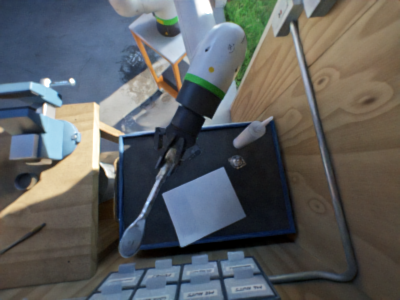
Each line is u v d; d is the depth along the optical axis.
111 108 1.612
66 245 0.561
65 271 0.546
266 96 0.783
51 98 0.574
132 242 0.291
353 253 0.398
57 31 1.782
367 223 0.357
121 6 0.659
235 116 1.411
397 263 0.307
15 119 0.475
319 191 0.492
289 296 0.392
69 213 0.581
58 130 0.586
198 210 0.636
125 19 1.813
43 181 0.602
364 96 0.337
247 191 0.650
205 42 0.320
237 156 0.658
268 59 0.728
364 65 0.331
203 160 0.673
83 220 0.577
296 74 0.546
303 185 0.567
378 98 0.312
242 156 0.676
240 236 0.604
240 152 0.680
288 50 0.576
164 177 0.391
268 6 1.800
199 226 0.625
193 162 0.672
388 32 0.287
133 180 0.658
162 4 0.725
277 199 0.644
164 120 1.589
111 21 1.808
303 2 0.466
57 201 0.589
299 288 0.414
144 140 0.689
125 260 0.651
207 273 0.258
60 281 0.541
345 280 0.403
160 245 0.598
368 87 0.328
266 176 0.661
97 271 0.591
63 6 1.846
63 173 0.608
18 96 0.501
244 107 1.137
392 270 0.317
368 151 0.340
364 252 0.370
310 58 0.476
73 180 0.603
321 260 0.513
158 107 1.615
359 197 0.369
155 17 0.894
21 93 0.487
